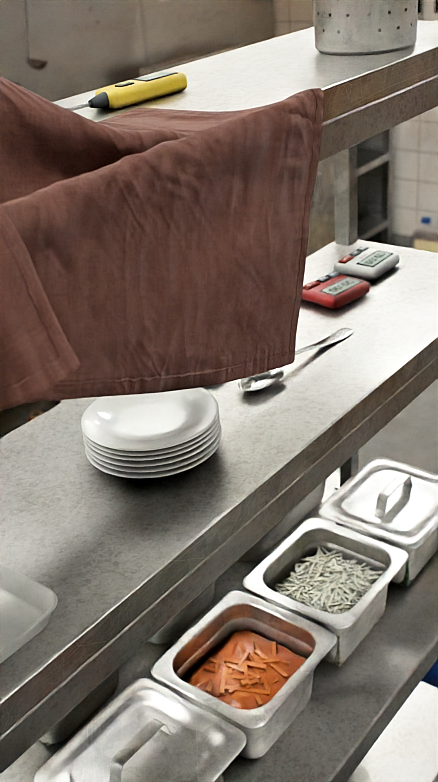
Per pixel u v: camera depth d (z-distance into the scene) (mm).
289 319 741
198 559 730
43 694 619
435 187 4674
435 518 1294
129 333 588
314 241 4296
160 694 1050
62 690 634
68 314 547
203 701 1038
